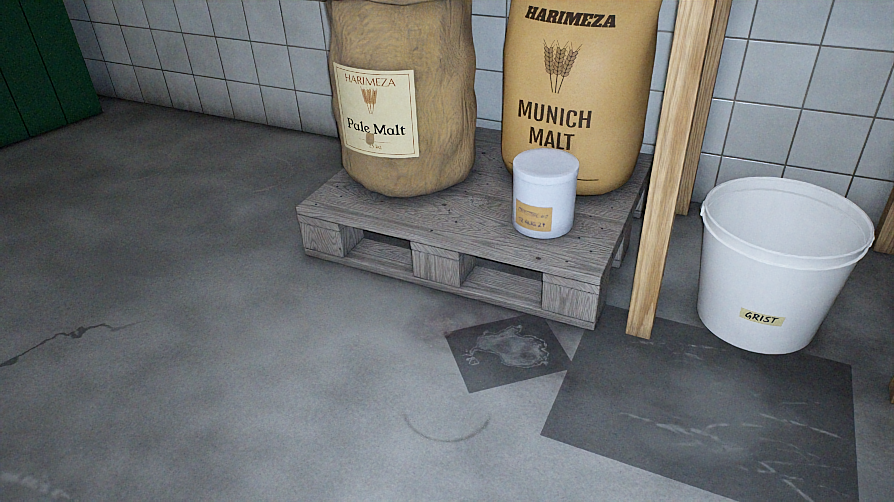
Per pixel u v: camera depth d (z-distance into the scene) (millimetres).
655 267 1232
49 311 1479
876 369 1242
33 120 2259
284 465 1109
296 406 1218
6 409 1237
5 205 1893
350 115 1437
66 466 1124
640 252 1229
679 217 1710
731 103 1590
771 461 1081
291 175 1983
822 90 1490
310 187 1917
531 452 1113
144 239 1715
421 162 1478
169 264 1616
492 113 1890
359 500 1048
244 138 2219
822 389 1206
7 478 1108
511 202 1525
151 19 2271
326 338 1370
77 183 1990
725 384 1225
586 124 1400
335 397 1233
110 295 1520
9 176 2046
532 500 1037
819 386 1212
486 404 1205
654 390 1219
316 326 1403
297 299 1482
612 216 1459
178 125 2332
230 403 1230
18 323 1447
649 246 1213
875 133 1490
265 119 2293
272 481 1084
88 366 1326
